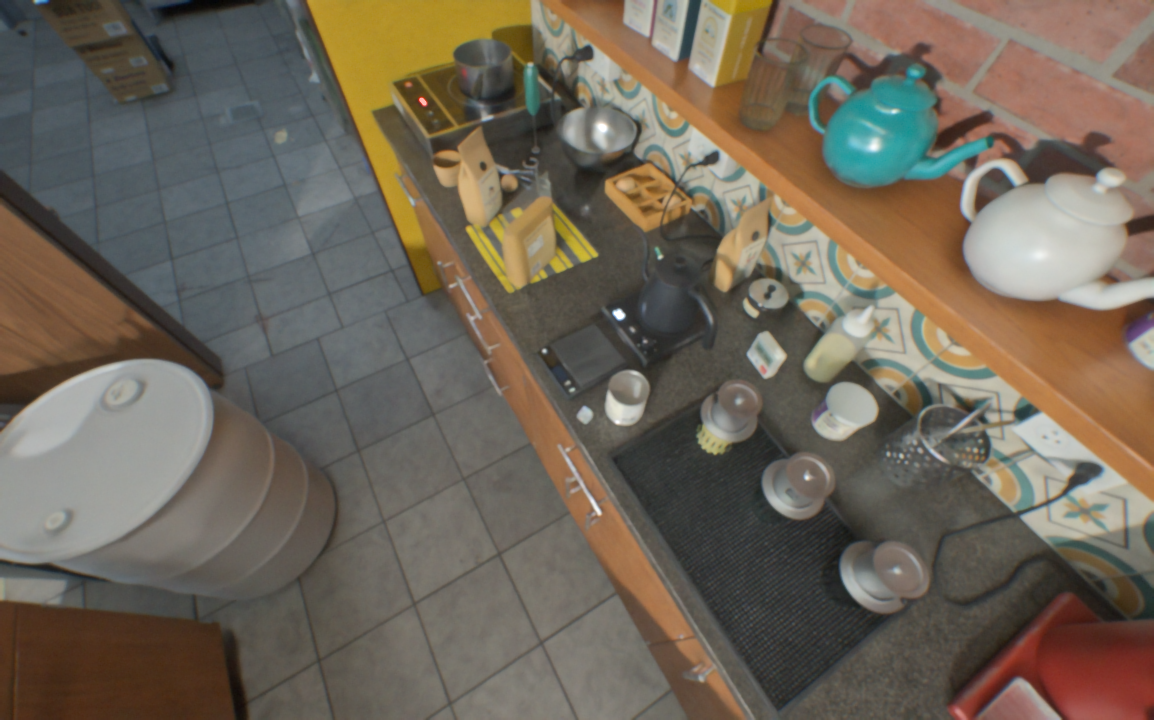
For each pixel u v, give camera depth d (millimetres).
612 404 872
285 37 3563
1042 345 534
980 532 812
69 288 1411
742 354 1001
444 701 1406
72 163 2732
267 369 2011
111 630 1057
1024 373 520
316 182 2668
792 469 684
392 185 1748
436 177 1301
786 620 732
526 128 1387
